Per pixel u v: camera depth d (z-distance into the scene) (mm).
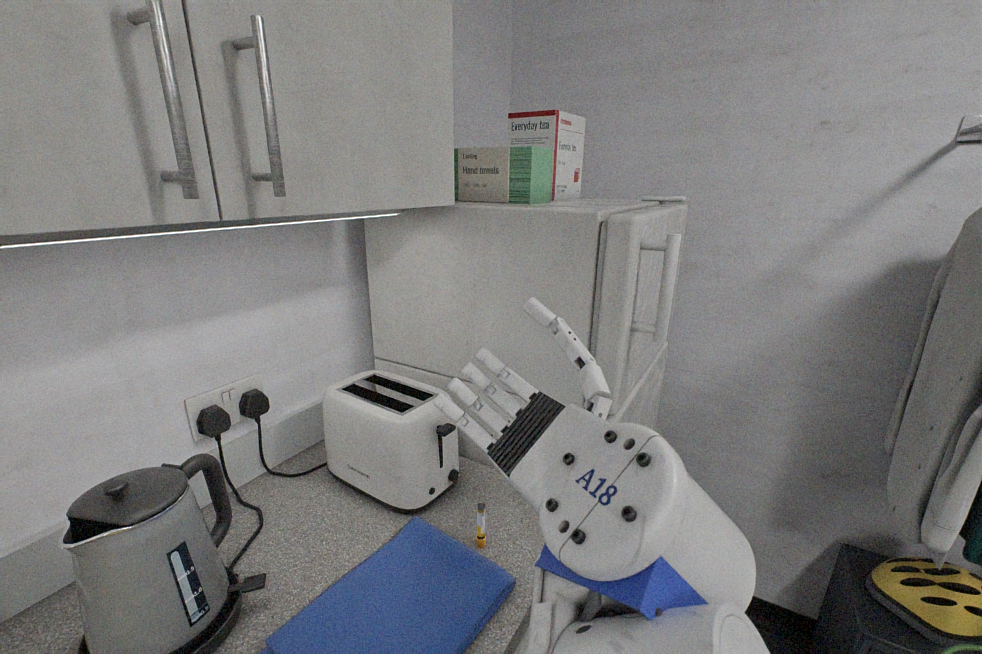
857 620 1148
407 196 730
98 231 458
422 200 764
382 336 1084
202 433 828
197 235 779
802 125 1205
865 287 1231
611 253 757
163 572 541
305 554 749
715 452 1558
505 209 832
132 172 411
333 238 1029
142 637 539
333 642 587
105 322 688
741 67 1236
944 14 1027
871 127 1138
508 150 923
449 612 628
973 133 1051
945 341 1010
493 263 876
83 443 690
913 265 1170
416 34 686
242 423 913
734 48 1232
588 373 372
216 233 805
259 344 915
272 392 960
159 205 434
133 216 417
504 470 364
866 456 1338
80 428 684
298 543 771
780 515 1507
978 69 1024
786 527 1508
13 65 337
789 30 1166
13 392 613
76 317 657
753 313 1384
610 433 249
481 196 985
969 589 1098
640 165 1429
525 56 1515
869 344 1261
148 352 745
